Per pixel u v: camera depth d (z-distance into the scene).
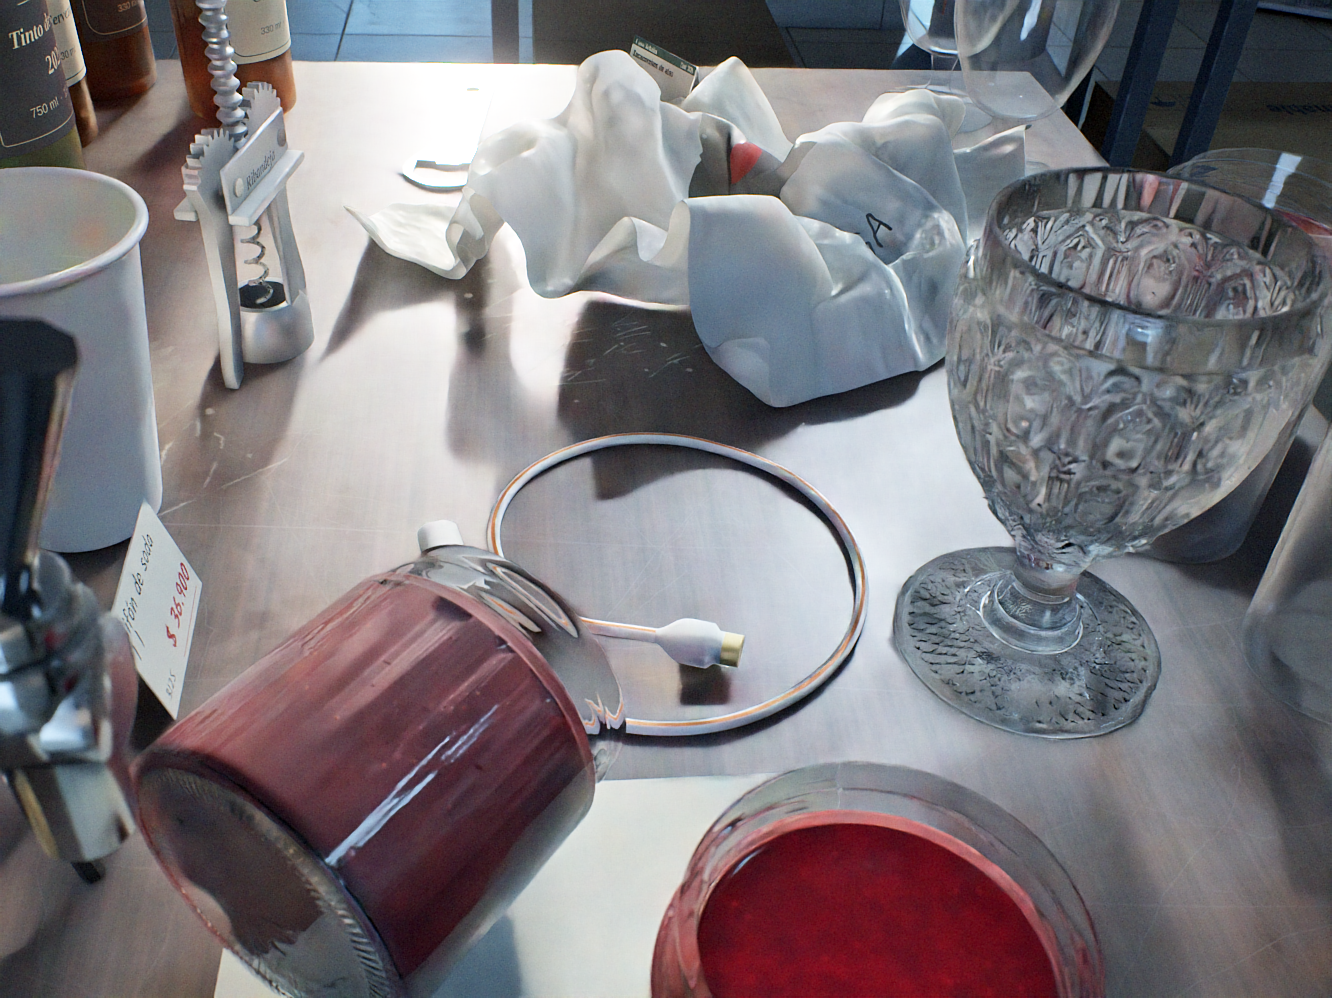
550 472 0.481
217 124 0.713
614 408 0.516
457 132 0.716
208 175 0.462
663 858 0.349
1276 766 0.386
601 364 0.541
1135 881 0.352
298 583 0.428
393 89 0.765
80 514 0.420
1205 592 0.447
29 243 0.421
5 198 0.411
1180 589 0.447
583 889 0.340
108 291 0.379
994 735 0.390
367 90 0.762
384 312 0.565
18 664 0.150
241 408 0.504
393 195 0.655
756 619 0.425
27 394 0.131
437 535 0.431
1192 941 0.338
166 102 0.733
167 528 0.446
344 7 3.458
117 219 0.410
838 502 0.476
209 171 0.462
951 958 0.245
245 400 0.508
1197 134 2.045
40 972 0.315
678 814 0.361
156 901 0.332
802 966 0.242
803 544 0.456
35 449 0.136
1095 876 0.352
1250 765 0.386
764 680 0.404
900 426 0.516
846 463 0.495
